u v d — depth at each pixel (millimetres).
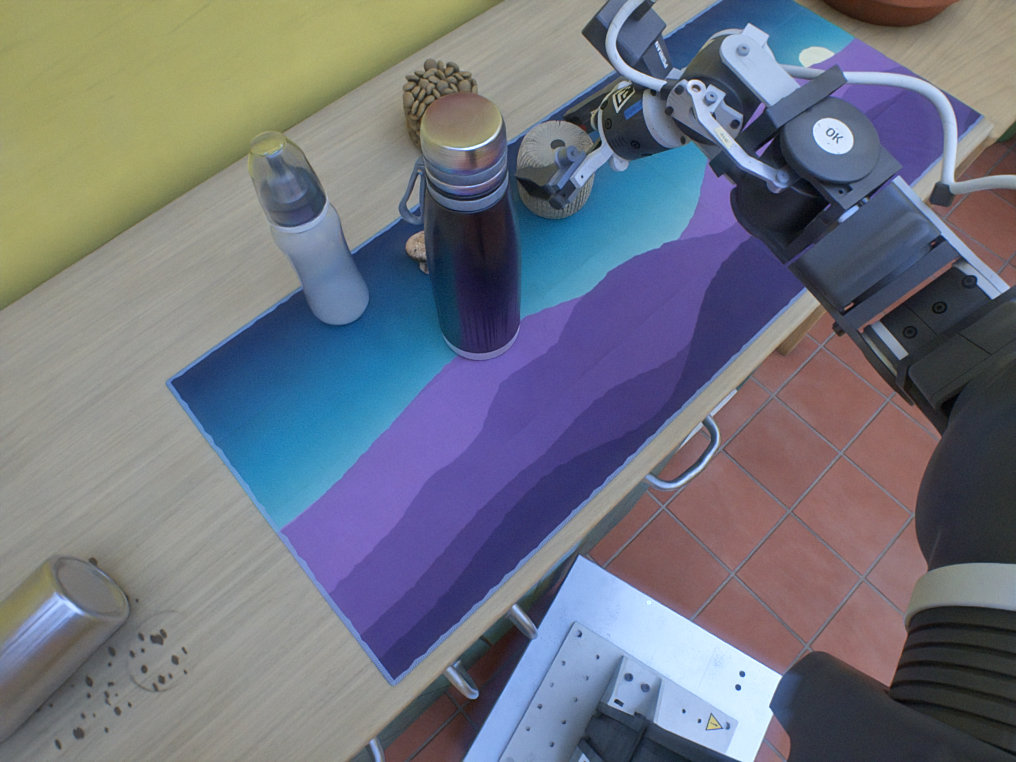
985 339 274
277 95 662
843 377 1501
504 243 422
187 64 571
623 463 522
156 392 552
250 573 488
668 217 627
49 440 534
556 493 512
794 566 1320
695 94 388
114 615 434
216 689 453
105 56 517
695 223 624
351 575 486
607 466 521
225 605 478
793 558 1326
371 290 593
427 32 744
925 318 369
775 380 1499
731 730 771
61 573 428
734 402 1476
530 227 623
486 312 480
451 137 347
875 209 365
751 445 1432
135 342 573
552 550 494
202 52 573
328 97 710
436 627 470
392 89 706
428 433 533
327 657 462
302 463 524
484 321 492
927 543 215
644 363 560
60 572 428
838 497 1380
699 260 605
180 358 566
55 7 467
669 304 585
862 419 1456
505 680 1233
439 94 613
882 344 382
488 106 356
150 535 500
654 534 1350
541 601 1295
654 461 524
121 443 532
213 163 665
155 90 567
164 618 474
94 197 596
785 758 1172
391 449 528
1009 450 195
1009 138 1817
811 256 386
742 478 1400
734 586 1304
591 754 653
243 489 515
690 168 654
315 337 572
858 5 905
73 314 586
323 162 661
